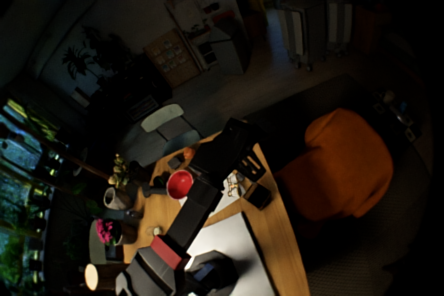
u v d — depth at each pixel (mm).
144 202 836
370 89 1063
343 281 557
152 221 749
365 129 418
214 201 217
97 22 1595
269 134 328
